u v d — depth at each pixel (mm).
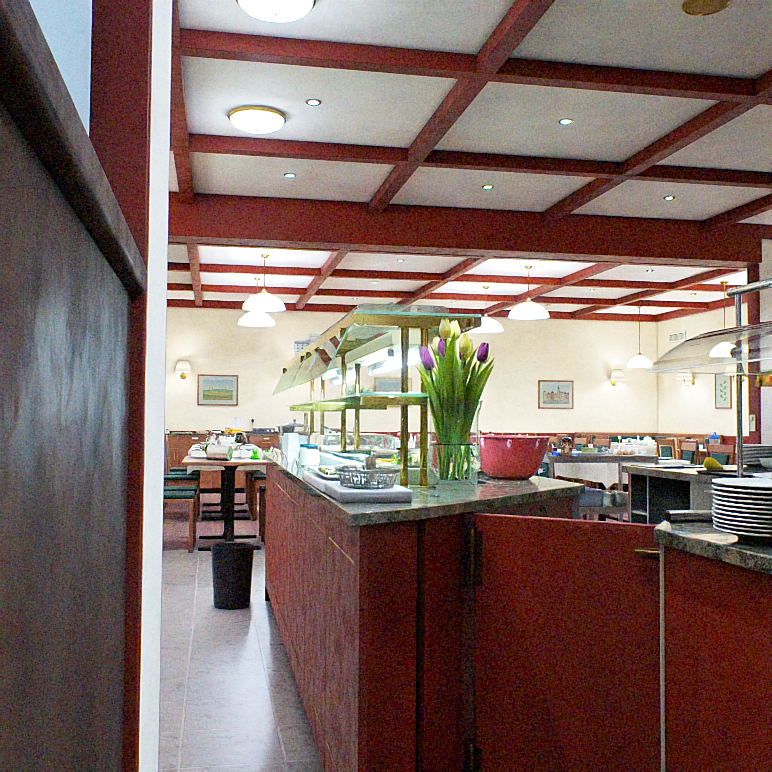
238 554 5045
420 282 11393
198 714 3256
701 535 1592
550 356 14318
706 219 7724
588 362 14439
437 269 10398
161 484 1004
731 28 3970
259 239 7028
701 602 1561
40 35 280
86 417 481
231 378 13320
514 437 2973
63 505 410
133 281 668
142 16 748
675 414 14085
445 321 2441
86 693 497
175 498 7148
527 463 3009
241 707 3338
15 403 307
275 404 13441
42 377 355
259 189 6824
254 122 5067
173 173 6395
